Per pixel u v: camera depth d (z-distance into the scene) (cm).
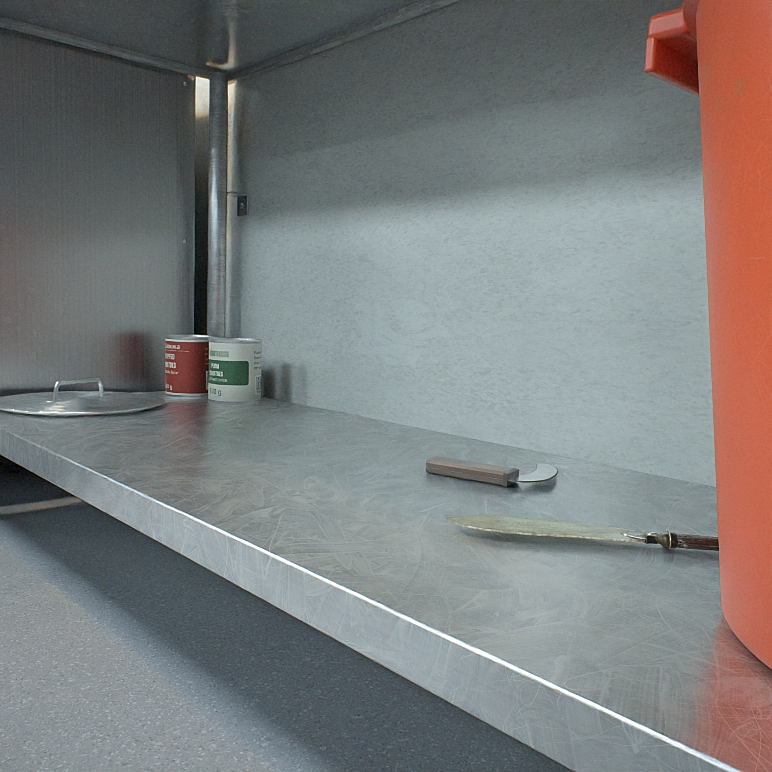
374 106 130.1
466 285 116.7
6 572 109.0
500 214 111.2
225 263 158.6
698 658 42.1
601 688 38.3
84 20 130.4
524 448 110.0
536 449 108.4
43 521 134.2
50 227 142.2
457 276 118.0
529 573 54.8
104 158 147.5
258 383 142.1
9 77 134.9
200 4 121.6
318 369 145.4
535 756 68.4
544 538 63.4
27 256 140.0
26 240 139.6
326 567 54.6
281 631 92.6
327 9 121.8
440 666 44.3
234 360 138.2
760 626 40.4
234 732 70.5
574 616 47.3
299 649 88.0
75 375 148.2
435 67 119.3
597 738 36.6
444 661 44.1
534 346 107.8
